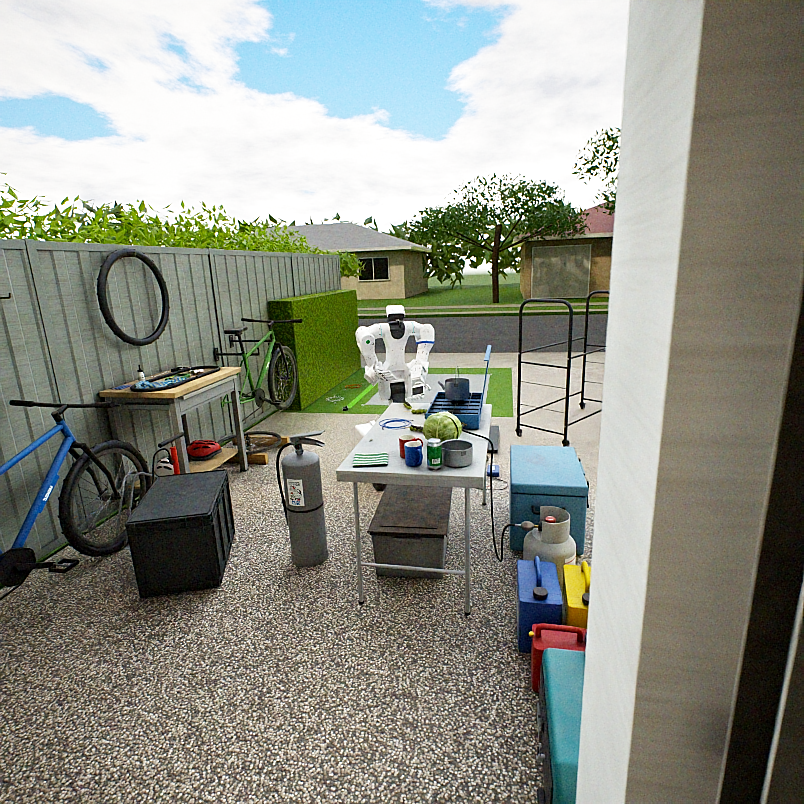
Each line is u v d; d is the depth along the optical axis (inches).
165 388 128.22
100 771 65.06
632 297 18.29
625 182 19.67
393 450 97.16
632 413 18.04
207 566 100.79
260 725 70.75
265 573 106.48
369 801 60.07
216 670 80.90
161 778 63.83
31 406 104.78
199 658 83.58
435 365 321.97
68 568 96.21
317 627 89.73
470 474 84.60
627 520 18.53
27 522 95.41
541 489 105.31
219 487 110.05
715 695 16.53
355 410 226.71
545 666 62.41
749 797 15.07
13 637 90.31
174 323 158.39
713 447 14.53
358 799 60.35
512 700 73.14
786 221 12.75
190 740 68.89
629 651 17.95
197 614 94.46
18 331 107.82
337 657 82.60
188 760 66.06
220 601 97.95
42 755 67.58
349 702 73.92
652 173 15.98
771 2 11.70
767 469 14.38
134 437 142.41
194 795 61.58
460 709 72.01
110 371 133.06
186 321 164.31
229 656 83.76
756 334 13.55
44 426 114.63
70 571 110.11
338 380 279.76
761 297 13.30
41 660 84.55
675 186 13.76
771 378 13.75
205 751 67.21
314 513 106.09
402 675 78.42
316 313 245.58
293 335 220.86
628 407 18.64
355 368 310.06
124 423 138.70
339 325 279.19
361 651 83.68
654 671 16.76
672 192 14.00
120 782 63.54
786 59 11.91
